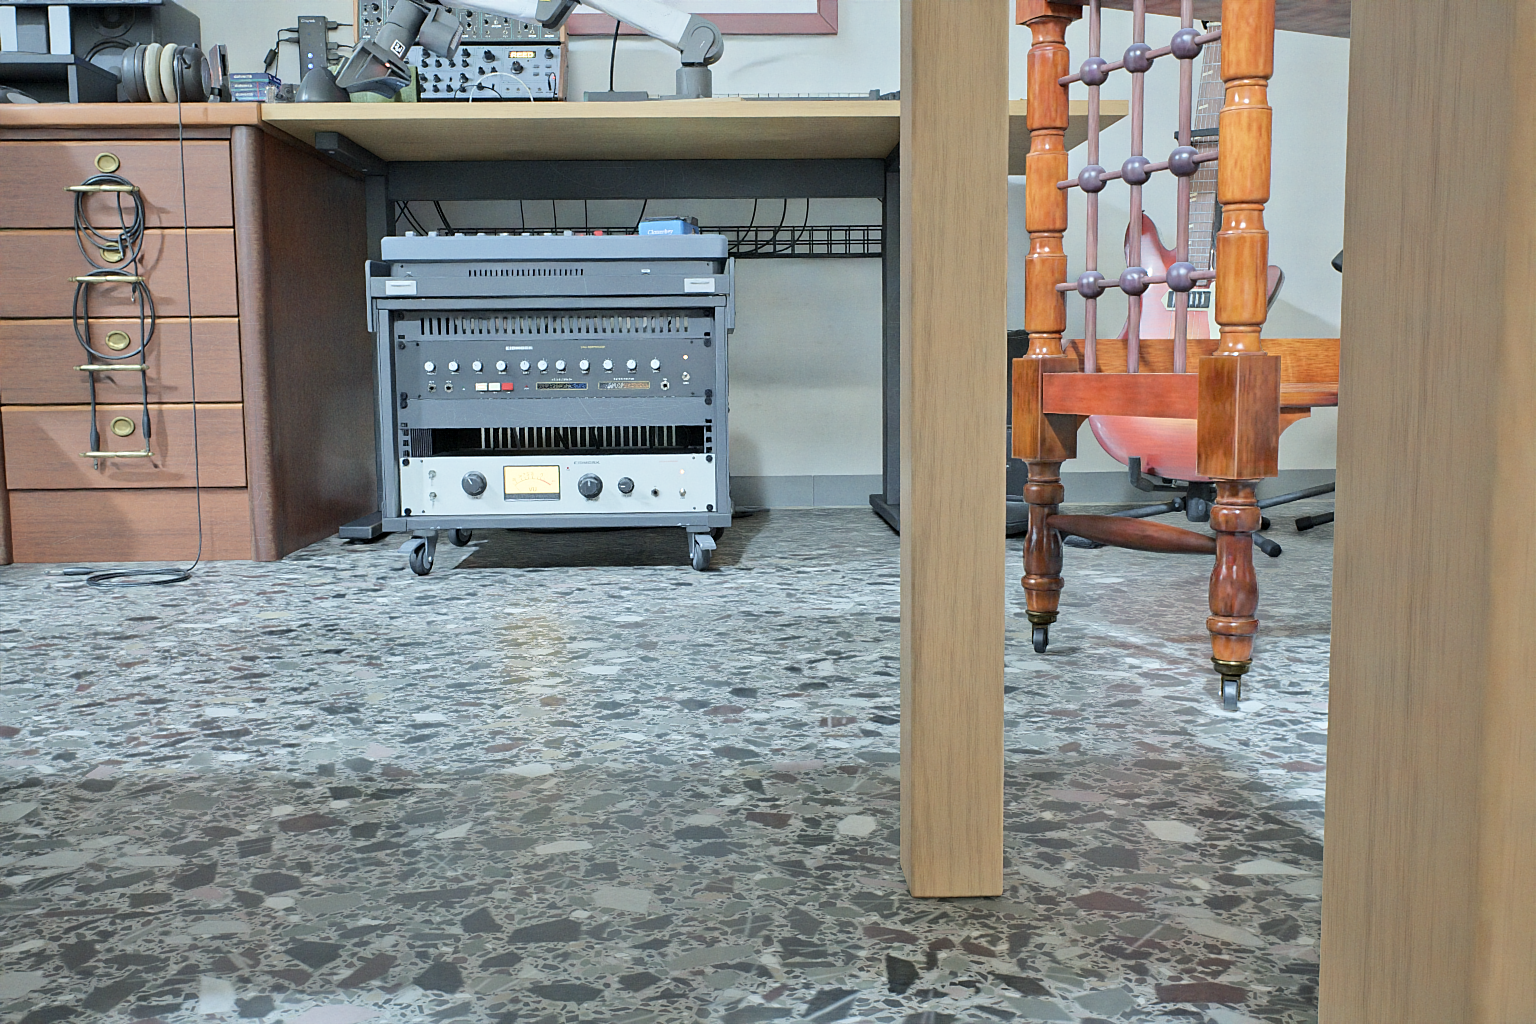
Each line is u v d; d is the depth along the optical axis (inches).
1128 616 69.57
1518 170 7.58
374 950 30.65
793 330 123.16
